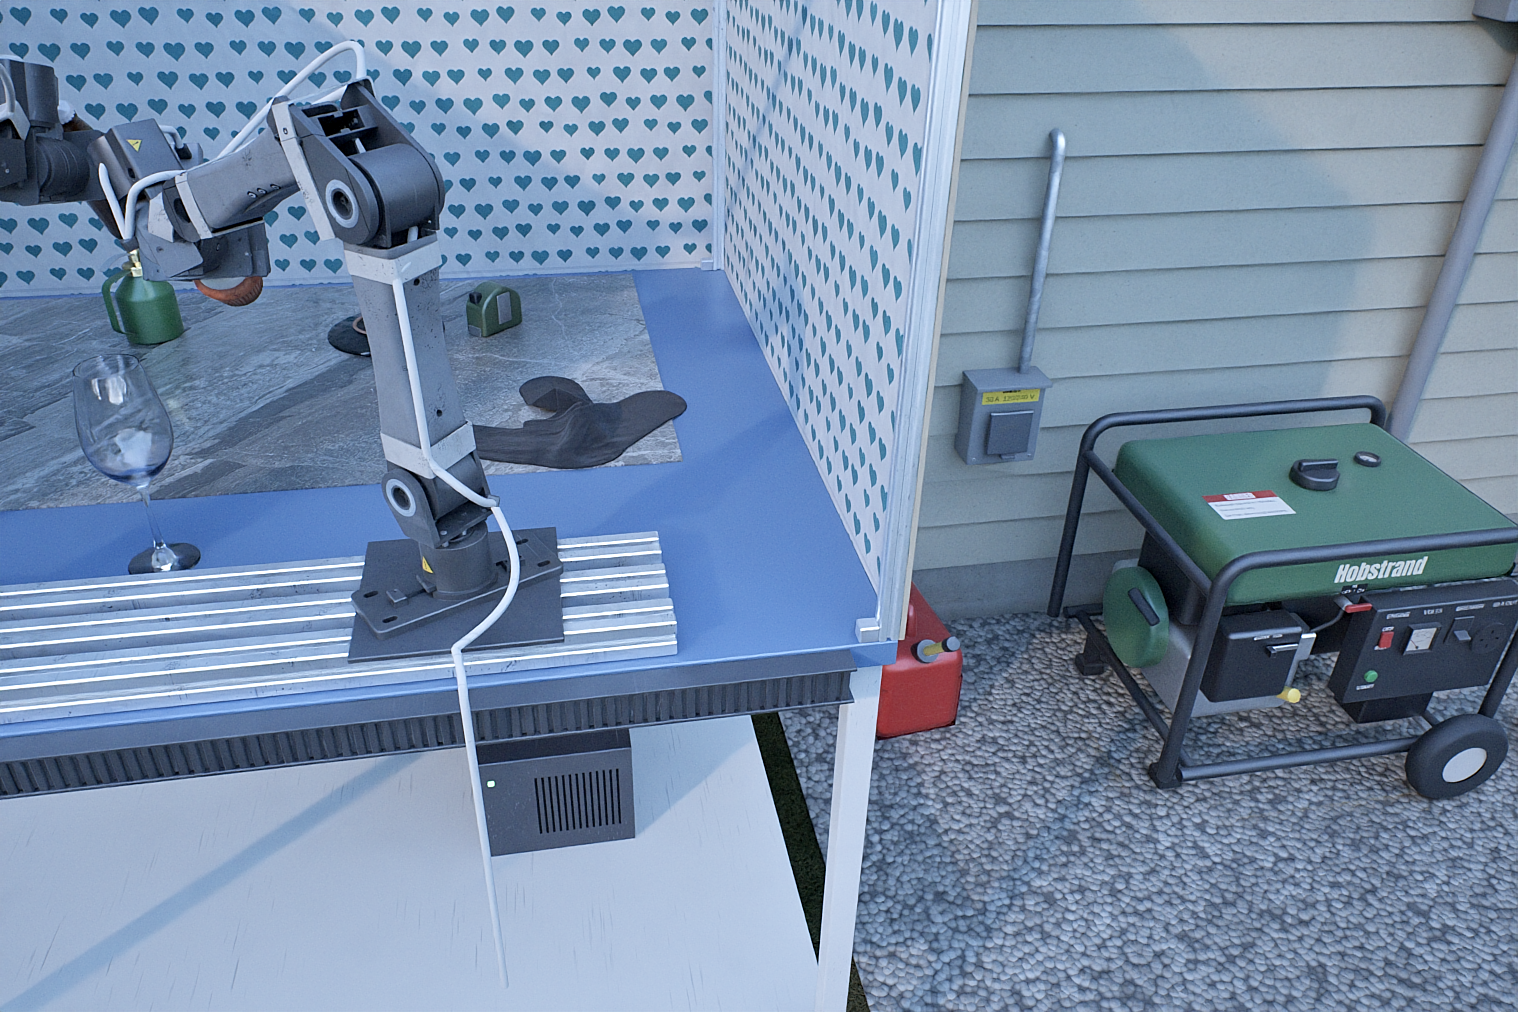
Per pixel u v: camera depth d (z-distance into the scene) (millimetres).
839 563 1232
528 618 1061
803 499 1343
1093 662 2491
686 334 1747
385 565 1128
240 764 1009
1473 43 2157
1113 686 2470
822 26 1220
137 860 1726
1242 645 1997
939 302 937
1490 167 2241
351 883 1699
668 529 1281
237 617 1062
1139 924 1945
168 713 1008
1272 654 1993
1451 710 2431
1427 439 2643
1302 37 2087
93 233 1780
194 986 1548
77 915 1640
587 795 1717
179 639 1049
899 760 2263
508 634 1041
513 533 1182
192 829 1779
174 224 1055
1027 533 2567
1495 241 2395
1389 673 2081
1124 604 2220
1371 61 2133
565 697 1043
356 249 920
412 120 1783
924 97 927
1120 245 2232
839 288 1236
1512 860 2085
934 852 2067
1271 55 2090
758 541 1265
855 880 1313
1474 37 2153
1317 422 2563
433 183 917
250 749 1004
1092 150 2113
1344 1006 1821
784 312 1525
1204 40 2054
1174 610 2173
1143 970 1868
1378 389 2542
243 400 1517
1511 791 2233
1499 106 2203
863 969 1856
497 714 1035
